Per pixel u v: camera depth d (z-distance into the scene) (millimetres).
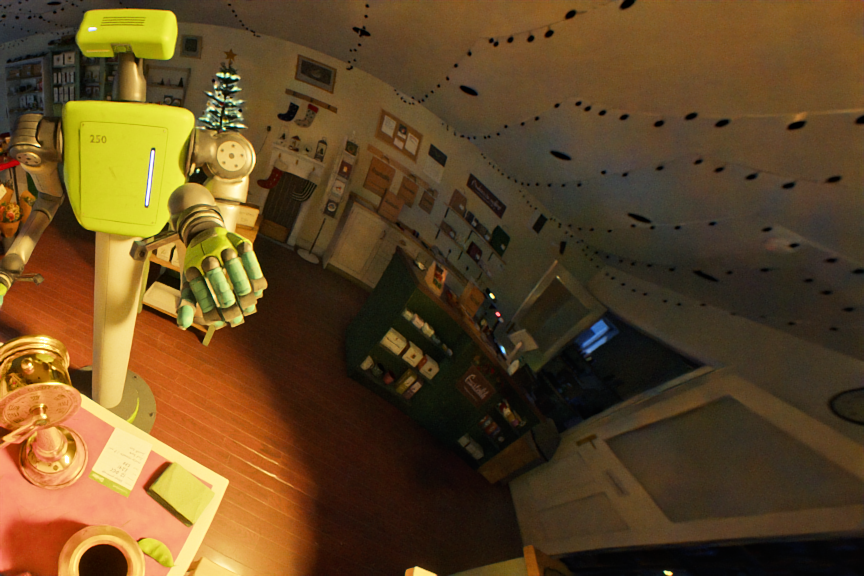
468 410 833
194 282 268
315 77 1520
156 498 536
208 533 1069
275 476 1219
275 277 2406
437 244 1545
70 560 364
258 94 2087
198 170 2642
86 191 586
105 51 361
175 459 592
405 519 868
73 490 549
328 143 1960
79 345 1802
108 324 938
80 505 529
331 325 1982
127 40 319
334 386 1570
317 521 1028
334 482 1148
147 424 1394
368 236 2047
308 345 1822
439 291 847
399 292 1158
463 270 1337
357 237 2149
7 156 2541
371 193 1940
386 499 1001
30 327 1905
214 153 466
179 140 464
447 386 977
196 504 505
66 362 409
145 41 312
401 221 1822
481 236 846
